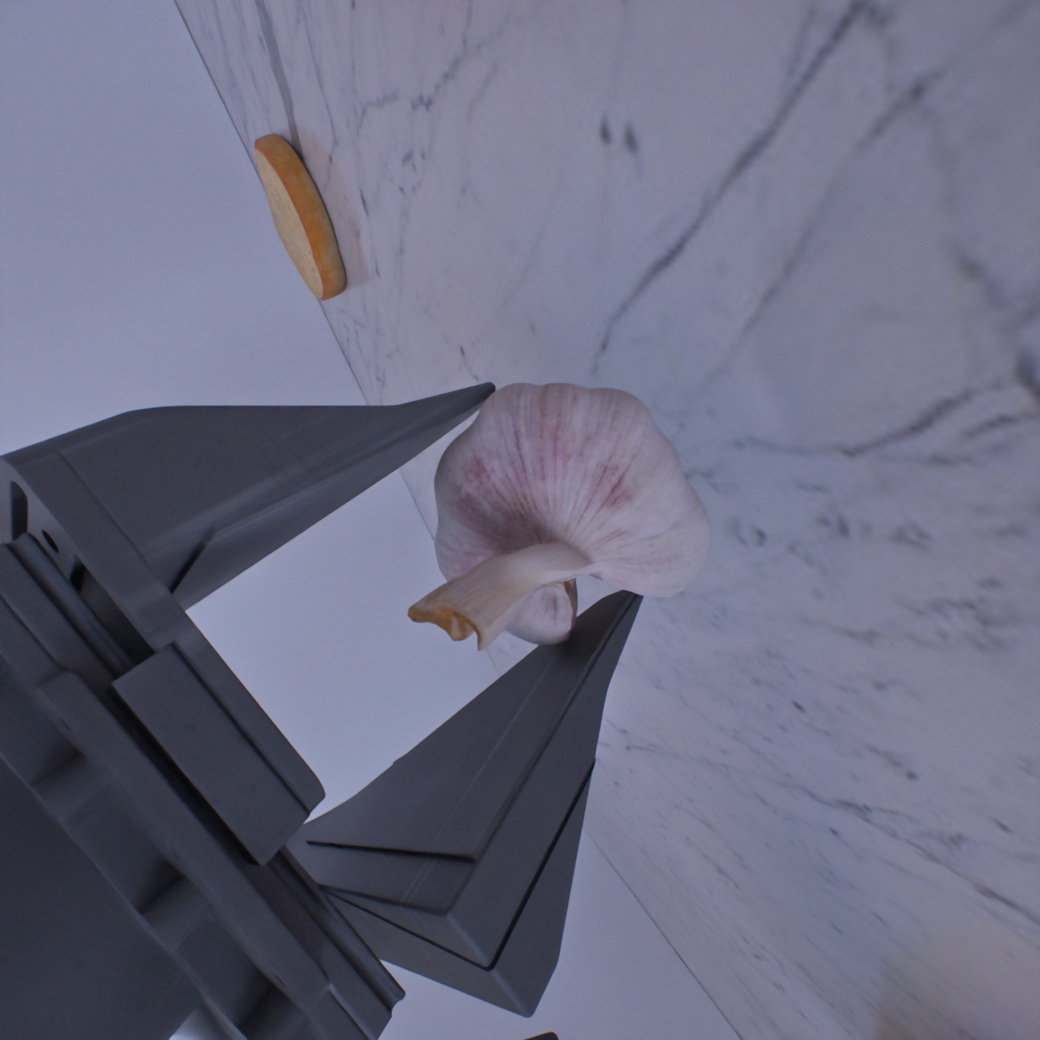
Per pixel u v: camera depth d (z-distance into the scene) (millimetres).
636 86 109
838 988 268
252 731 75
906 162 79
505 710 123
